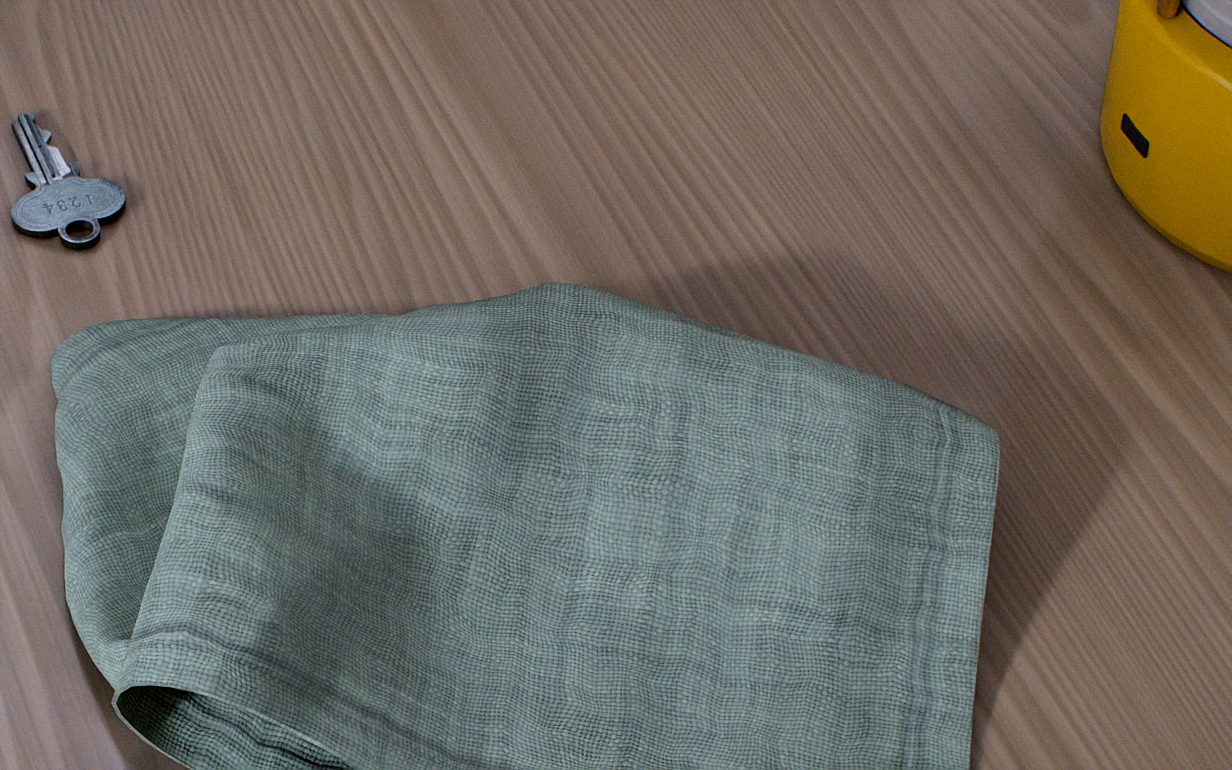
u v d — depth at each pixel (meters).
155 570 0.536
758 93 0.671
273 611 0.532
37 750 0.557
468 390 0.571
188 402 0.599
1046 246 0.639
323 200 0.650
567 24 0.687
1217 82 0.605
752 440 0.572
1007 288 0.631
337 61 0.679
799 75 0.675
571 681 0.554
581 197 0.650
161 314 0.628
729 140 0.661
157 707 0.536
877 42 0.683
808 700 0.557
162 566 0.534
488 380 0.572
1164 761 0.552
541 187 0.652
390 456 0.565
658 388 0.575
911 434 0.576
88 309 0.629
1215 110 0.609
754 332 0.623
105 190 0.649
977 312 0.626
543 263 0.637
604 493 0.568
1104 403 0.610
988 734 0.556
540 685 0.553
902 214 0.646
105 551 0.570
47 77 0.677
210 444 0.551
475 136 0.663
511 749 0.543
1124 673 0.565
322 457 0.560
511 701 0.549
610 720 0.551
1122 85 0.635
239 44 0.684
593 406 0.572
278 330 0.612
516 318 0.579
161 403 0.597
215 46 0.683
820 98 0.670
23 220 0.643
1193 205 0.627
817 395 0.578
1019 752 0.553
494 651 0.554
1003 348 0.620
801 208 0.647
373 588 0.550
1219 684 0.563
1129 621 0.573
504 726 0.546
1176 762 0.552
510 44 0.683
